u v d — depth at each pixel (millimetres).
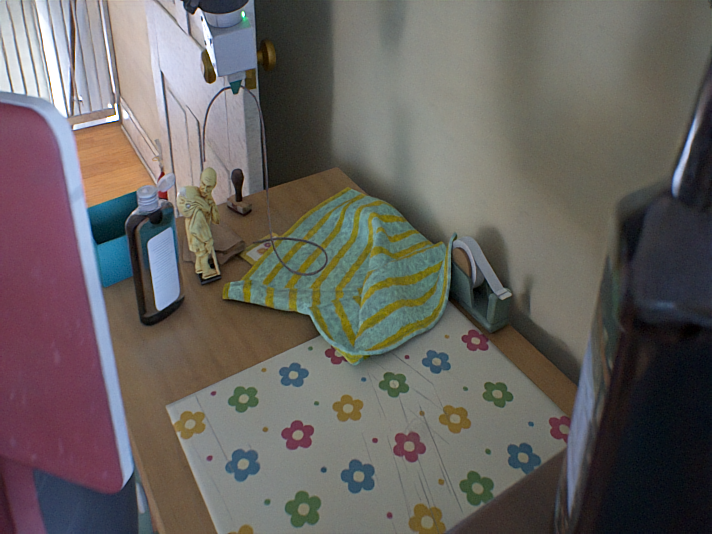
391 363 863
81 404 287
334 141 1373
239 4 865
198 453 743
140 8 2618
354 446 755
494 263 993
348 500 698
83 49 4175
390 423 783
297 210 1167
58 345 274
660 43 679
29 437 308
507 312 916
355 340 868
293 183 1245
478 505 696
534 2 816
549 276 894
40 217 248
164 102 1827
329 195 1212
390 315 894
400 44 1089
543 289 910
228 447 750
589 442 200
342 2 1226
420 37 1037
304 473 724
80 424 293
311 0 1332
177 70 1609
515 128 892
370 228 1071
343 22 1238
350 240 1085
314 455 743
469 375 848
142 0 2562
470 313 942
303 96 1460
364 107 1235
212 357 867
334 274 1008
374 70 1177
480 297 956
